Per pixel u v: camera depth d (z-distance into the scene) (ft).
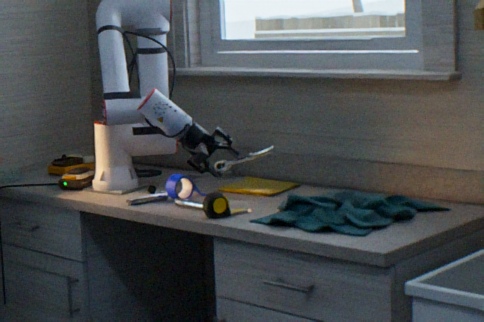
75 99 12.274
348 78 9.222
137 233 10.523
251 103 10.446
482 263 7.553
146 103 8.928
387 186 9.194
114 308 10.354
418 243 7.454
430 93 8.812
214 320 8.497
